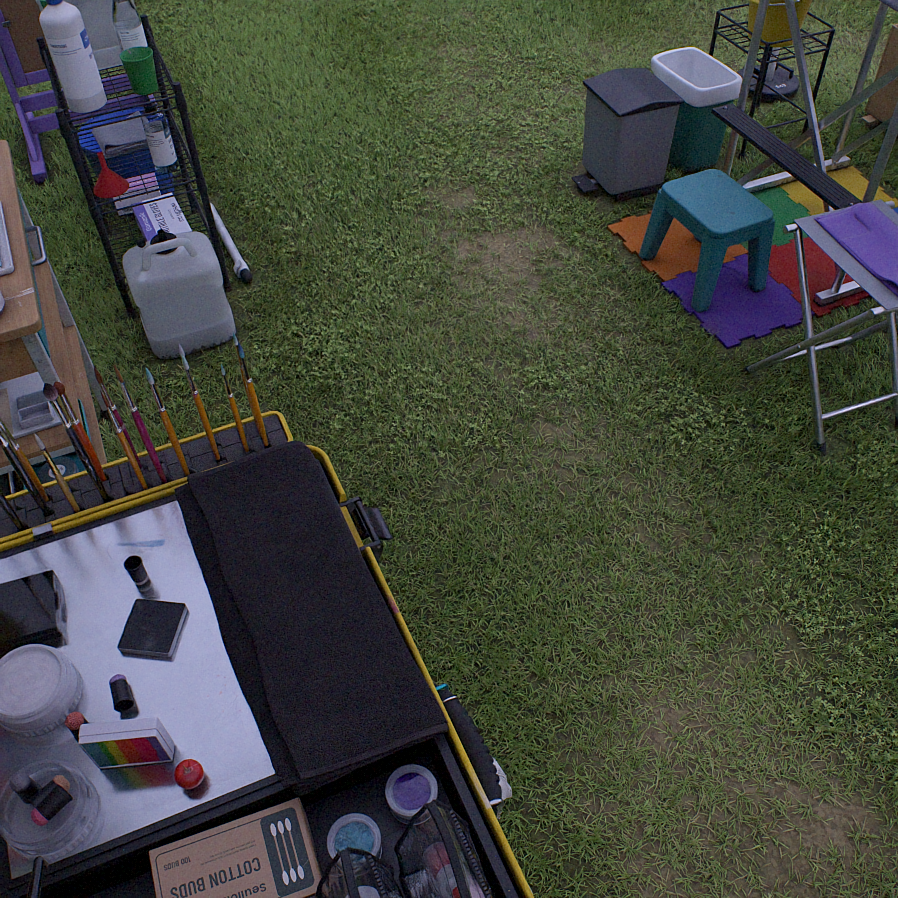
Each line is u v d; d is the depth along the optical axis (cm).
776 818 153.1
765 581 186.2
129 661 83.2
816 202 275.3
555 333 237.4
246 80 334.3
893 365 209.0
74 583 89.0
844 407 218.7
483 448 209.4
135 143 235.5
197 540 89.7
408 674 79.3
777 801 155.5
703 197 235.8
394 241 267.0
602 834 152.6
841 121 308.2
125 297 240.4
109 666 82.9
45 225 275.4
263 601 84.3
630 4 371.3
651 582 186.7
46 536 93.5
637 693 170.3
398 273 254.9
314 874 71.1
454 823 66.2
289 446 96.9
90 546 92.0
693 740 163.5
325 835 77.0
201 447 100.7
